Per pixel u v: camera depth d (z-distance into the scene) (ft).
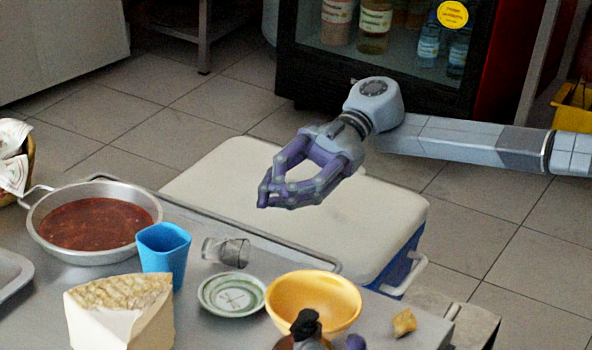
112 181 4.863
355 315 3.947
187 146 10.376
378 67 10.090
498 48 9.720
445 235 9.279
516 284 8.706
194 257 4.576
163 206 5.694
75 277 4.400
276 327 4.196
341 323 4.113
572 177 10.310
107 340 3.641
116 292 3.791
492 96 10.329
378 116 5.002
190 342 4.085
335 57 10.231
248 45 12.590
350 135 4.864
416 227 5.705
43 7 10.558
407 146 5.152
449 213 9.599
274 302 4.089
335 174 4.739
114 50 11.545
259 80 11.774
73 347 3.968
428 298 6.303
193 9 12.174
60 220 4.709
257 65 12.115
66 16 10.836
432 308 6.221
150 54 12.199
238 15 12.121
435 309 6.214
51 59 10.869
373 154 10.465
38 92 11.189
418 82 9.852
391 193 5.823
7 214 4.777
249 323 4.207
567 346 8.047
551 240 9.312
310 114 11.133
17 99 10.682
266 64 12.154
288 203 4.764
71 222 4.700
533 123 10.265
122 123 10.706
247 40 12.723
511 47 10.214
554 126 9.962
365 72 10.078
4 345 4.004
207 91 11.457
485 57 9.421
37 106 10.912
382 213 5.639
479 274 8.797
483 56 9.337
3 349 3.984
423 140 5.060
